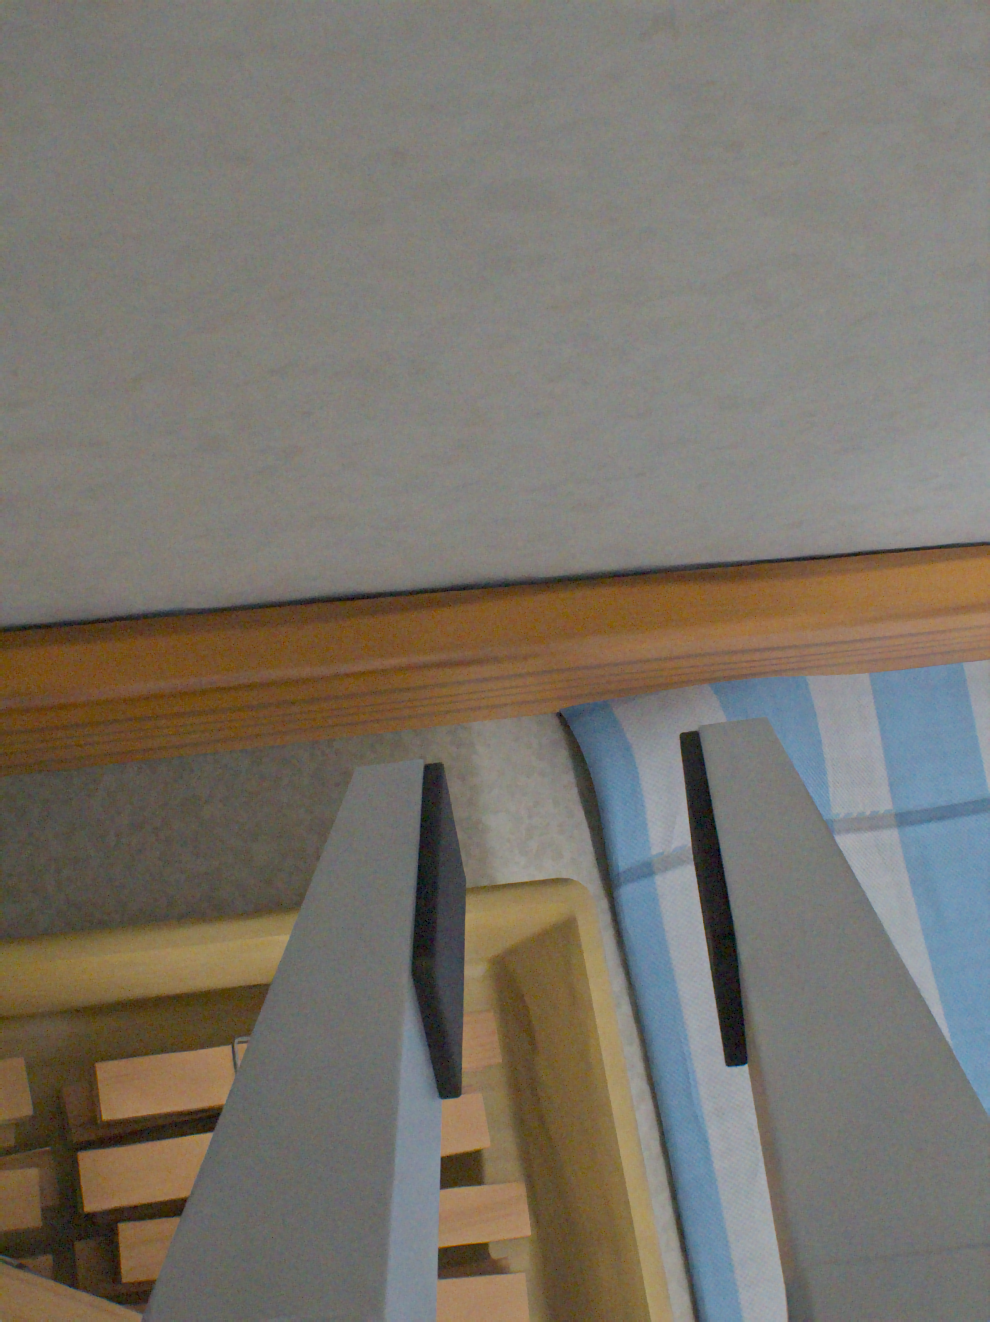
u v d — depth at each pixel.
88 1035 0.325
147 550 0.290
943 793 0.404
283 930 0.299
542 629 0.338
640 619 0.346
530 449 0.283
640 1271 0.299
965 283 0.257
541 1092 0.333
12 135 0.177
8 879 0.337
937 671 0.412
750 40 0.188
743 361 0.268
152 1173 0.302
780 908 0.151
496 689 0.353
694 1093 0.357
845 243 0.237
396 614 0.330
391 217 0.208
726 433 0.294
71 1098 0.311
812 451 0.310
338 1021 0.146
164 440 0.252
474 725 0.377
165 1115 0.312
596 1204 0.311
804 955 0.145
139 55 0.169
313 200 0.201
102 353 0.224
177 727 0.333
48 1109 0.319
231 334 0.227
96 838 0.345
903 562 0.370
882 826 0.395
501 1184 0.320
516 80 0.186
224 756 0.358
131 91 0.174
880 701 0.404
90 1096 0.312
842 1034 0.136
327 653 0.323
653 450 0.294
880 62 0.197
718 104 0.199
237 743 0.352
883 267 0.246
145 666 0.312
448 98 0.187
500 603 0.337
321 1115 0.137
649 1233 0.302
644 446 0.292
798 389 0.282
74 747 0.331
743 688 0.385
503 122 0.194
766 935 0.148
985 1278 0.111
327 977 0.151
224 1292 0.122
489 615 0.336
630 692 0.377
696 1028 0.360
